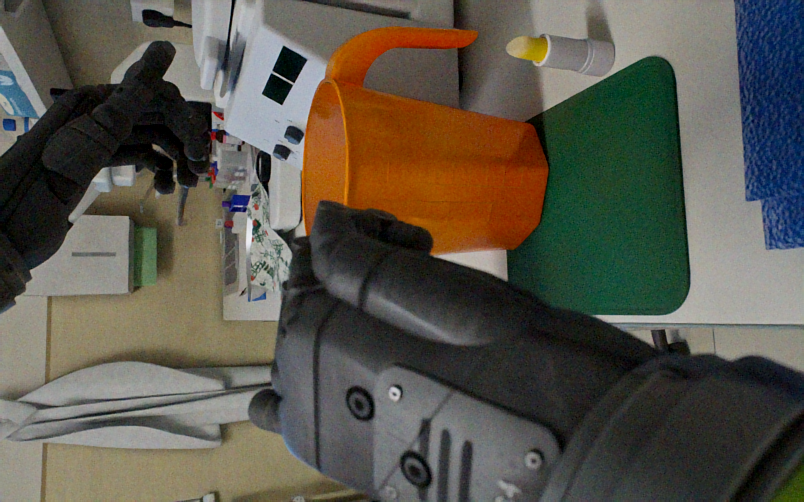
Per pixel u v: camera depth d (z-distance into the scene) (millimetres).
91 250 2142
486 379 113
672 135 298
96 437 2113
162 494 2260
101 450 2200
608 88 340
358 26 455
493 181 371
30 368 2143
